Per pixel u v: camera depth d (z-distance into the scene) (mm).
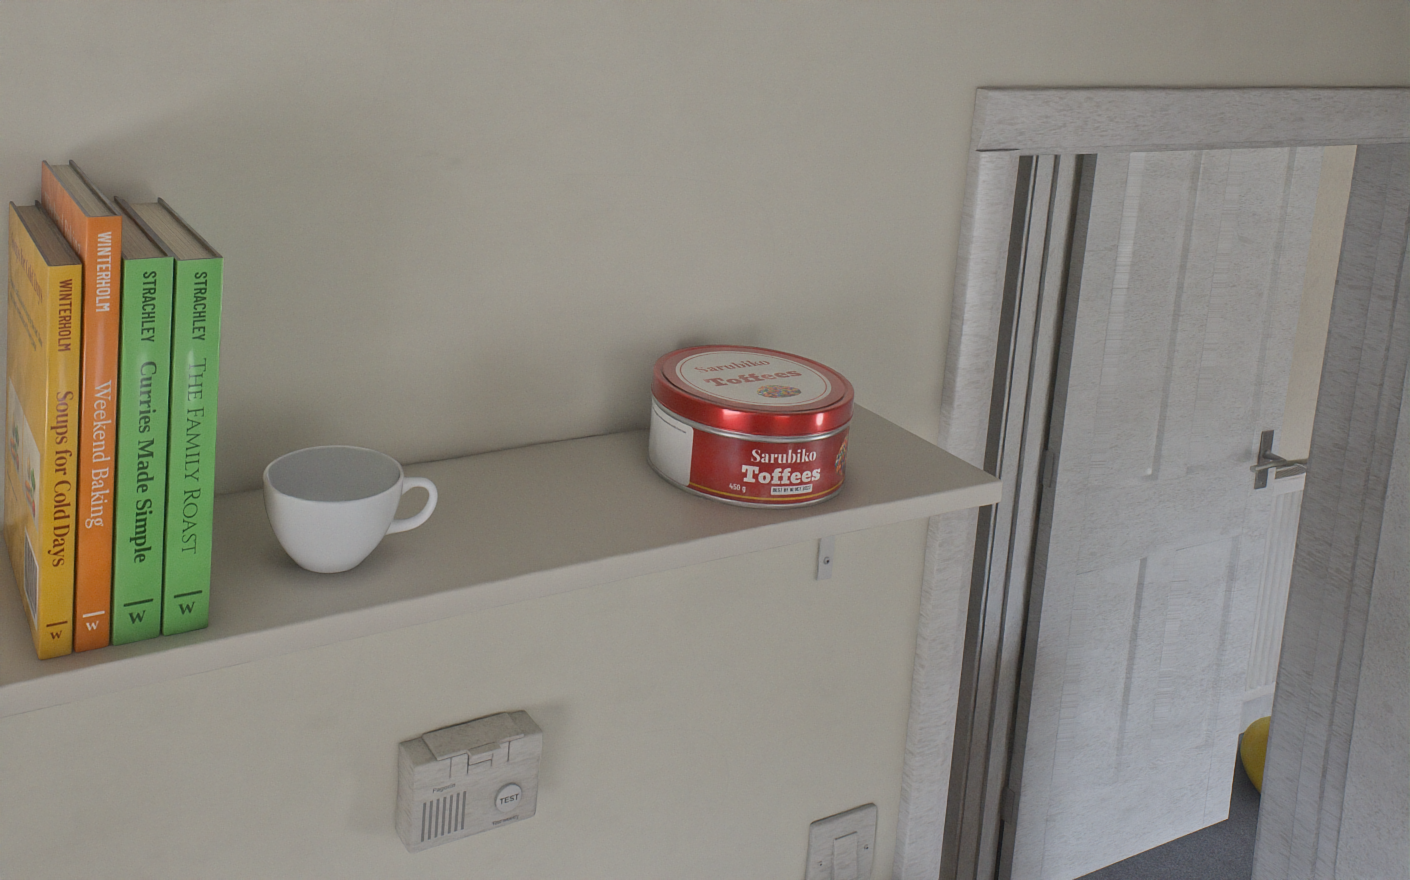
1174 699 3372
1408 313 1847
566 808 1246
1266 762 2047
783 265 1268
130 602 817
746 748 1345
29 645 813
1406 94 1686
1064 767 3203
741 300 1250
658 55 1159
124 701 1021
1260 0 1545
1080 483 3057
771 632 1337
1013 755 3144
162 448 810
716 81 1194
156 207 935
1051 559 3050
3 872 998
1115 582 3184
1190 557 3317
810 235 1278
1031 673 3092
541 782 1227
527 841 1230
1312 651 1973
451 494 1051
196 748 1056
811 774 1396
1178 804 3444
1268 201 3229
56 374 774
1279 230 3278
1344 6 1623
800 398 1096
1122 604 3210
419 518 950
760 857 1379
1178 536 3267
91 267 773
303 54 1003
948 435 1394
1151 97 1457
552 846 1245
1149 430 3154
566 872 1258
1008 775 3479
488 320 1120
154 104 956
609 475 1107
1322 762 1955
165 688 1035
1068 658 3156
